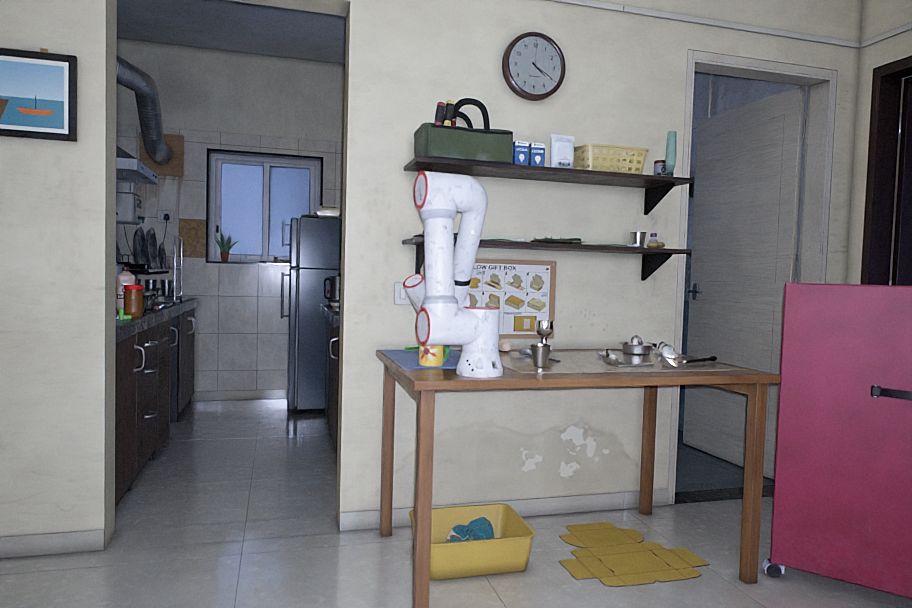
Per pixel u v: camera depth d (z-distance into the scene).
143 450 3.116
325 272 4.605
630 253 2.808
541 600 2.056
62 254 2.245
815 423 2.157
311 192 5.247
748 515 2.204
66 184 2.237
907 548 2.017
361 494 2.578
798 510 2.192
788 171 3.297
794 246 3.270
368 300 2.543
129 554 2.300
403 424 2.609
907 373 2.007
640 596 2.101
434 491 2.660
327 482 3.144
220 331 4.997
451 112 2.329
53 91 2.203
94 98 2.246
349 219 2.506
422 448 1.866
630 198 2.830
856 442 2.090
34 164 2.208
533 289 2.717
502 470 2.736
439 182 1.906
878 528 2.060
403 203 2.559
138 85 4.037
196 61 4.850
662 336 2.911
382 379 2.575
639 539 2.555
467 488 2.698
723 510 2.915
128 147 4.754
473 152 2.349
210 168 5.014
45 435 2.262
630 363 2.324
